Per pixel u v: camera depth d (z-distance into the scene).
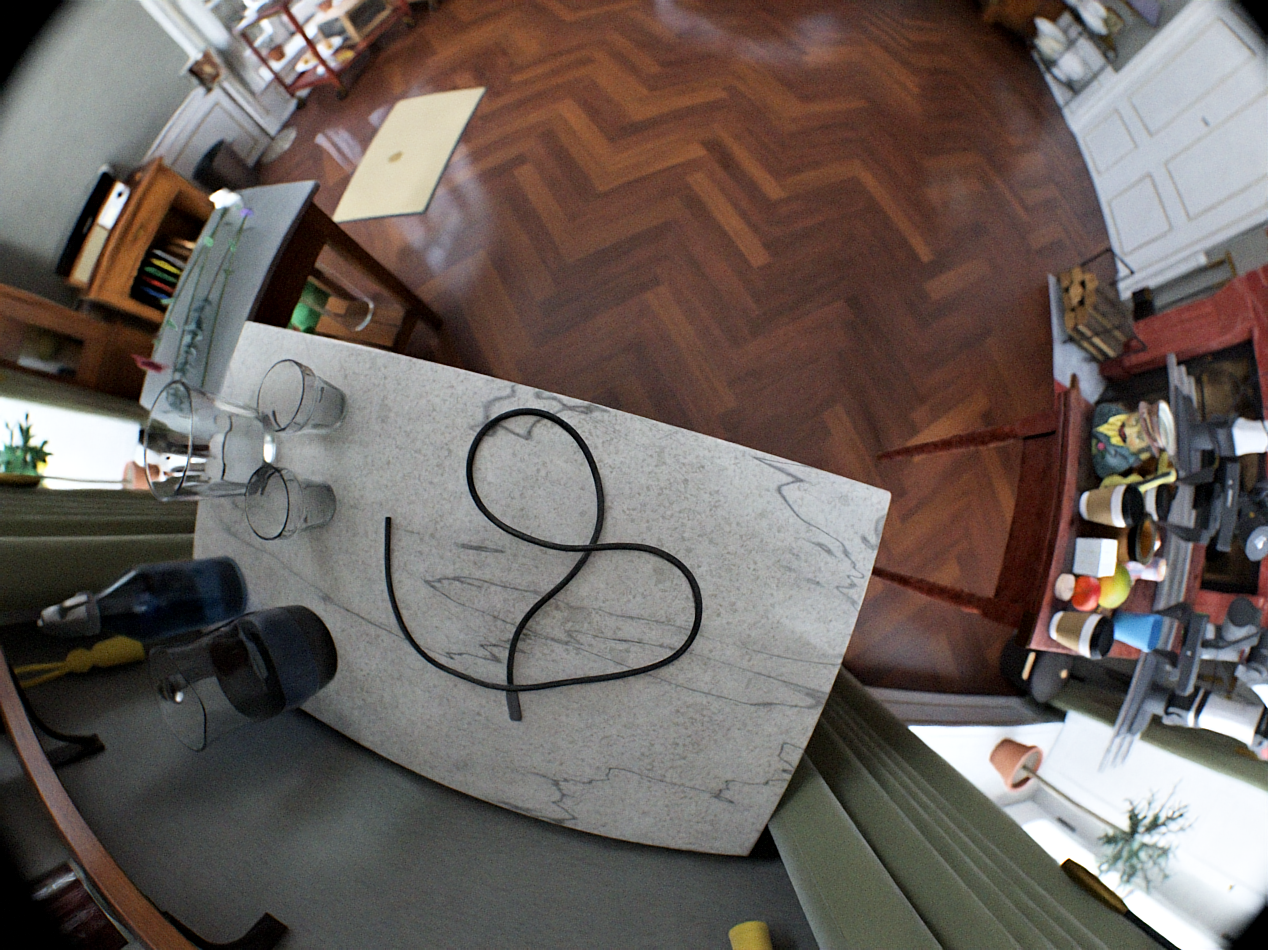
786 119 1.312
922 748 0.516
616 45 1.341
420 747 0.389
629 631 0.403
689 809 0.389
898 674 1.179
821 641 0.404
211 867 0.117
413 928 0.188
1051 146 1.373
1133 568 0.425
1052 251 1.303
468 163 1.284
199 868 0.105
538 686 0.383
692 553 0.409
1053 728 0.870
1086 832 0.528
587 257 1.256
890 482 1.220
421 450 0.412
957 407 1.239
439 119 1.297
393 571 0.403
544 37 1.347
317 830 0.246
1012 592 0.550
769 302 1.252
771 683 0.400
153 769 0.156
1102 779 0.580
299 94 1.233
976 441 0.754
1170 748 0.383
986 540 1.211
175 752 0.200
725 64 1.336
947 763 0.456
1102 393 1.235
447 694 0.395
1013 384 1.250
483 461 0.412
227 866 0.131
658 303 1.248
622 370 1.233
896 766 0.483
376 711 0.391
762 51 1.349
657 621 0.404
